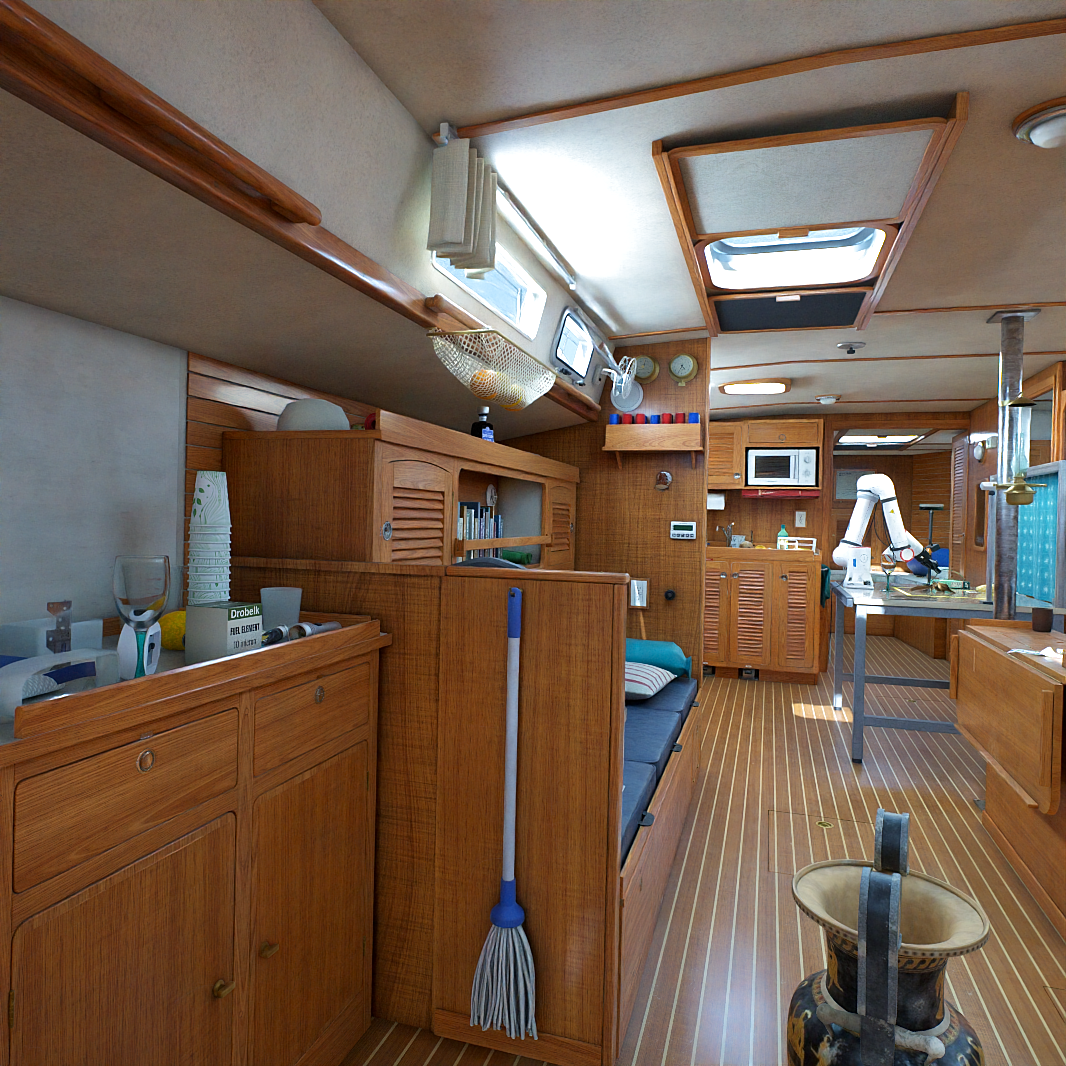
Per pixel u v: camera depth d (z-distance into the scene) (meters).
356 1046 1.598
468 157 1.550
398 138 1.505
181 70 1.015
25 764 0.871
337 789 1.510
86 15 0.880
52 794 0.905
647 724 2.582
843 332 3.352
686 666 3.259
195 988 1.143
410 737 1.667
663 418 3.346
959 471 6.193
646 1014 1.724
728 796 3.111
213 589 1.508
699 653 3.410
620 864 1.632
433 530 2.088
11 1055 0.864
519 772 1.589
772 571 5.895
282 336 1.757
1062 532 3.335
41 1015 0.898
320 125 1.291
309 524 1.795
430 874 1.653
